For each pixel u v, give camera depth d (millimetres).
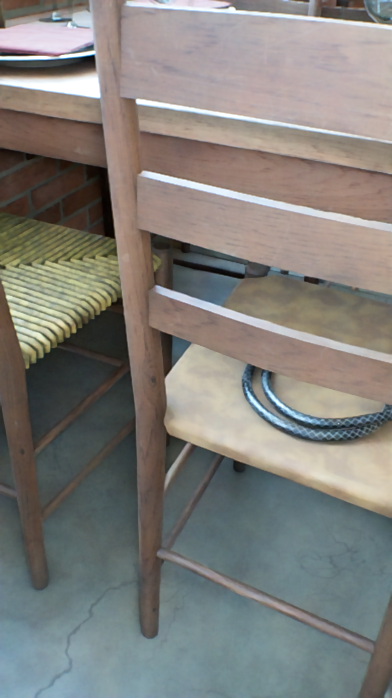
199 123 783
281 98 448
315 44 419
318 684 961
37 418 1441
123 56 505
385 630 758
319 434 731
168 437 1364
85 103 837
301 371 596
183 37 467
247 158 848
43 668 971
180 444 1383
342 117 436
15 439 899
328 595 1088
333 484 691
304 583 1106
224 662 987
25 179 1618
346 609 1066
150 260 640
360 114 430
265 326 596
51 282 1015
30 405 1477
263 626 1038
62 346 1355
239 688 954
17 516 1212
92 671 970
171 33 471
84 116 848
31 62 938
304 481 706
